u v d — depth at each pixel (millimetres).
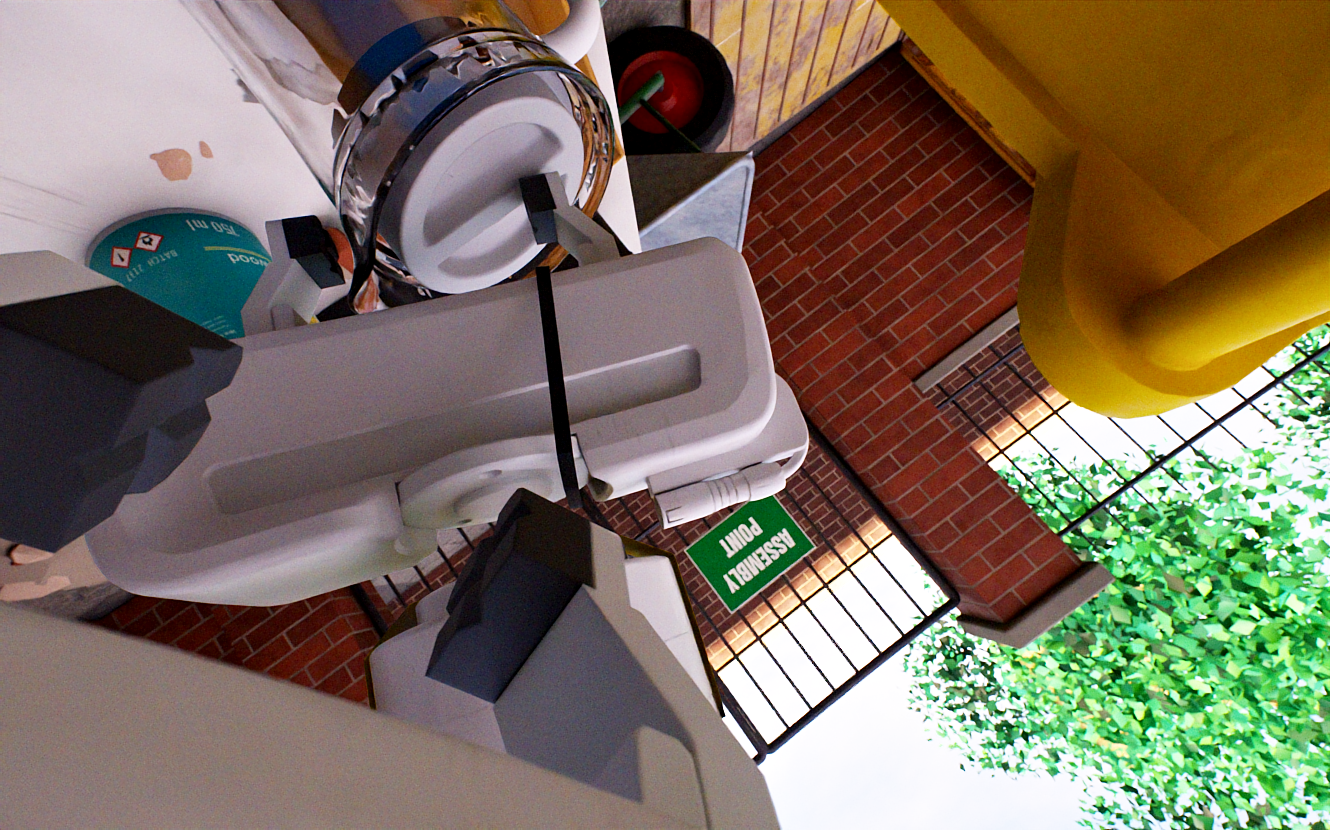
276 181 470
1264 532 5456
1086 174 586
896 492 2238
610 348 195
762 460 202
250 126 430
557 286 200
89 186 407
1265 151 517
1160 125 557
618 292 201
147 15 358
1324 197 424
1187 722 5134
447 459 167
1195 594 5475
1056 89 603
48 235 417
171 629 2353
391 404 184
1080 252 562
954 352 2355
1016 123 624
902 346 2385
